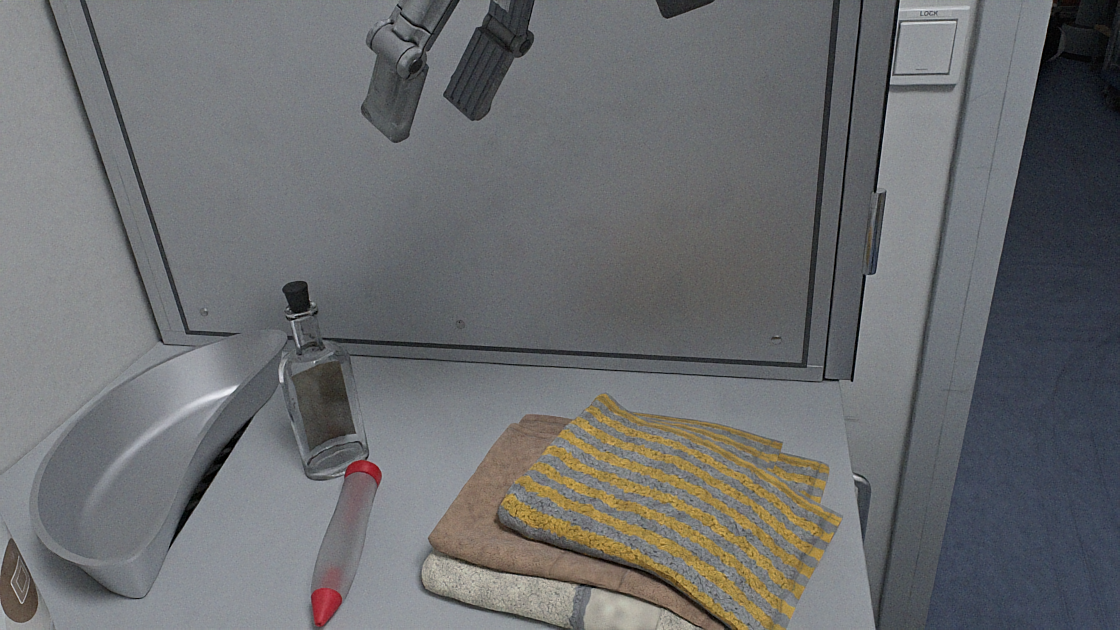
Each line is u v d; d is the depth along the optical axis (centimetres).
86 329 67.1
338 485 56.1
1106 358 221.9
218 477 57.6
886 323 107.2
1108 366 218.7
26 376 61.6
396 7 36.4
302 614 46.6
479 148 59.3
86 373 67.3
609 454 51.0
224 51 59.7
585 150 57.9
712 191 57.5
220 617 46.8
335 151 61.7
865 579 46.3
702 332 62.9
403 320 67.8
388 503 54.2
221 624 46.3
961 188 95.8
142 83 62.2
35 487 51.1
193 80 61.3
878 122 53.3
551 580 44.8
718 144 55.8
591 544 44.9
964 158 94.2
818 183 55.7
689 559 43.7
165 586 49.1
